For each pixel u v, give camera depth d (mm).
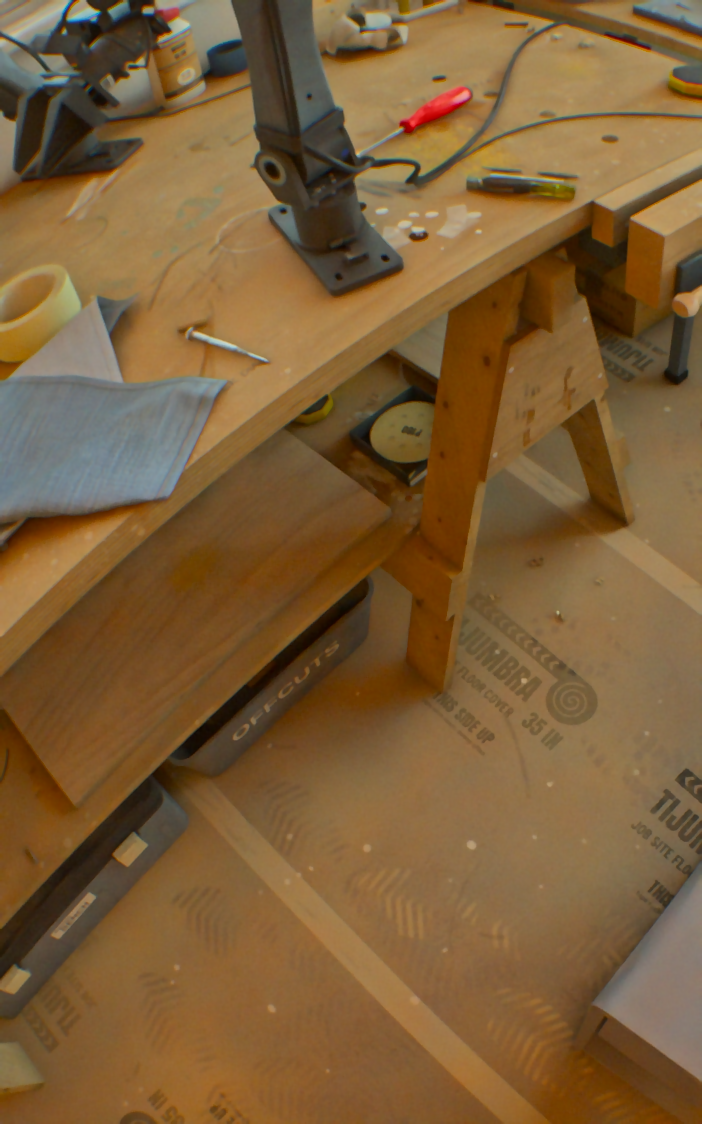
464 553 1282
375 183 838
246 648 1256
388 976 1393
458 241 788
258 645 1257
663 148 857
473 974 1391
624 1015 783
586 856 1454
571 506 1692
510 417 1091
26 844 1159
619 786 1493
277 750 1533
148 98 1007
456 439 1146
